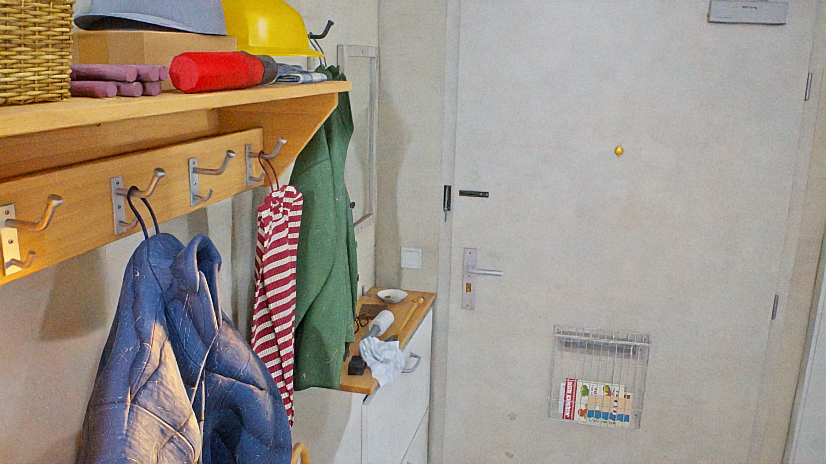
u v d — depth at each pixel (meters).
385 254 2.683
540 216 2.464
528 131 2.406
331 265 1.553
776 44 2.155
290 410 1.438
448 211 2.566
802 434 2.372
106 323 1.152
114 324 0.967
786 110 2.192
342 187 1.572
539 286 2.524
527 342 2.584
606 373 2.439
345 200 1.603
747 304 2.360
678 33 2.218
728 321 2.389
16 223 0.769
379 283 2.717
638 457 2.583
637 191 2.364
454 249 2.569
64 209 0.869
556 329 2.544
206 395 1.061
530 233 2.487
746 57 2.186
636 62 2.270
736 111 2.230
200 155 1.175
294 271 1.473
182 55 0.834
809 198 2.272
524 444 2.683
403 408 2.286
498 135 2.434
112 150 1.102
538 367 2.596
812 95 2.185
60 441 1.062
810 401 2.339
